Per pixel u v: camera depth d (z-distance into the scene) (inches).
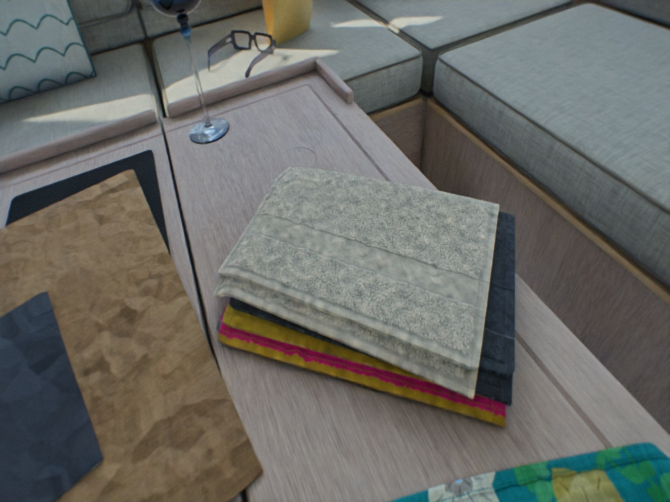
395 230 15.34
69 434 12.39
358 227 15.62
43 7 34.76
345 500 10.69
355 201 16.60
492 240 14.59
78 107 34.56
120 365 13.80
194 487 11.09
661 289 22.75
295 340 13.46
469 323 12.41
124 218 18.93
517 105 29.44
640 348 25.34
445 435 11.55
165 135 25.92
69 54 36.49
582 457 10.81
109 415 12.75
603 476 10.48
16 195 21.27
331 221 15.97
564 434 11.29
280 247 15.27
